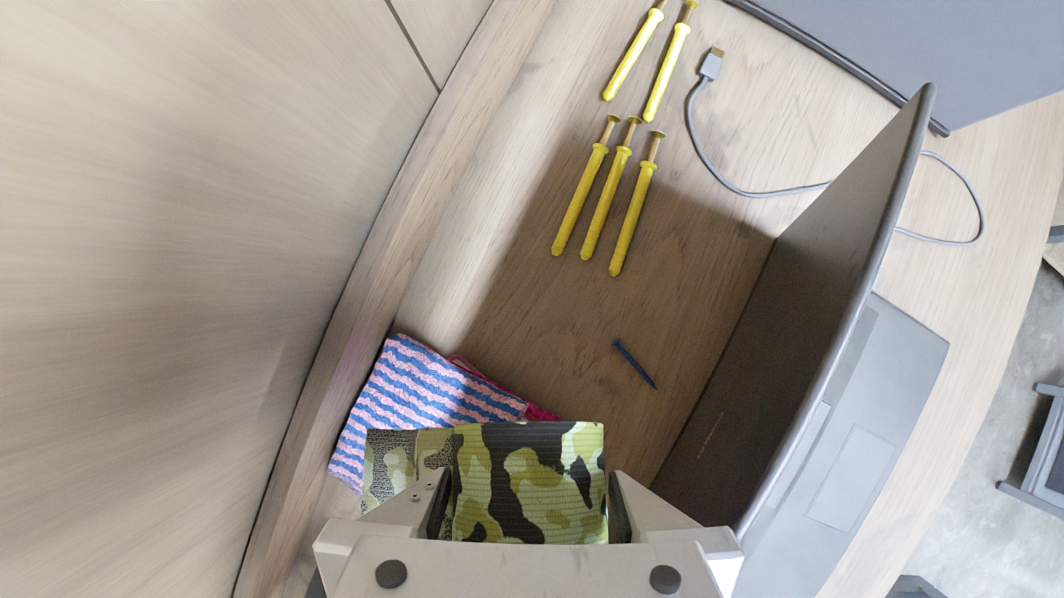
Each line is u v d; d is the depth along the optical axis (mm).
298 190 182
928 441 336
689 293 342
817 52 331
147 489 154
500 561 74
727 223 339
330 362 273
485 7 264
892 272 334
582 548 78
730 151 338
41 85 65
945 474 336
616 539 350
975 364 332
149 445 148
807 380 123
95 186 89
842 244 147
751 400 178
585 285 345
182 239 129
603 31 339
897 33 255
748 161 337
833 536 327
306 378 281
